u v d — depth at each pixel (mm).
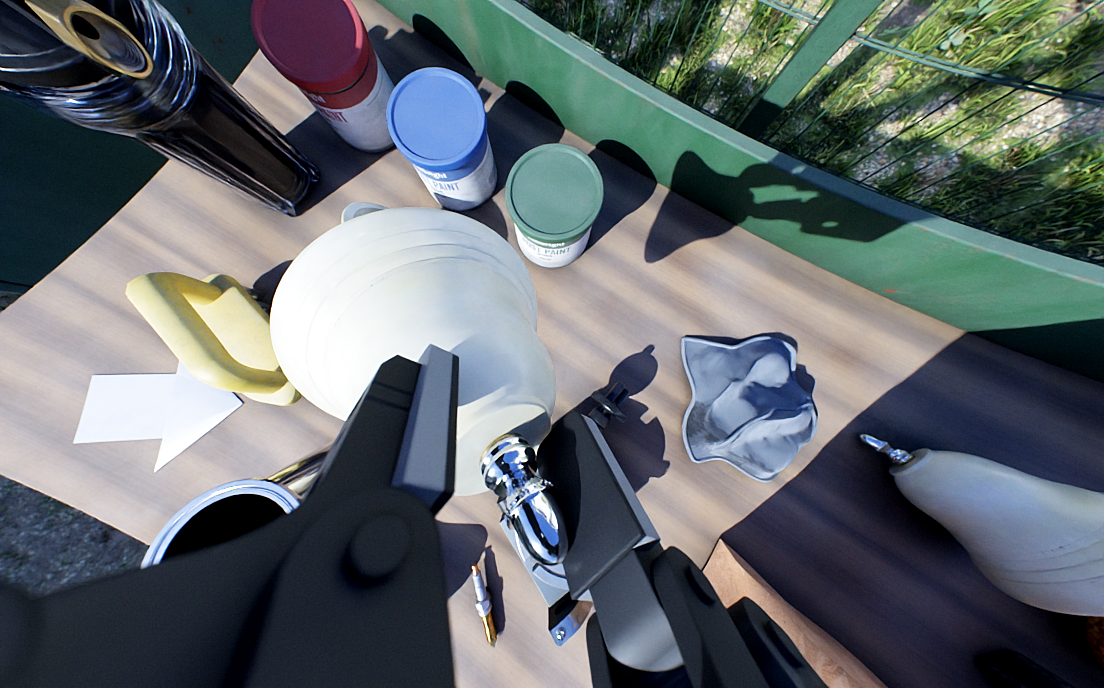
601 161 363
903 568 310
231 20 586
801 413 283
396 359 56
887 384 328
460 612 312
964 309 312
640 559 55
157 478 333
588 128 347
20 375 347
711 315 340
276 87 380
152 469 334
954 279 290
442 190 322
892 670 303
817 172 271
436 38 373
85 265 359
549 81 326
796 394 300
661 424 328
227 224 362
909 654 304
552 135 368
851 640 305
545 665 306
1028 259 259
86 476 335
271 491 203
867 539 313
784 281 342
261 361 308
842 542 313
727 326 338
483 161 309
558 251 302
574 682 304
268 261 357
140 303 266
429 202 362
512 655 307
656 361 335
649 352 337
